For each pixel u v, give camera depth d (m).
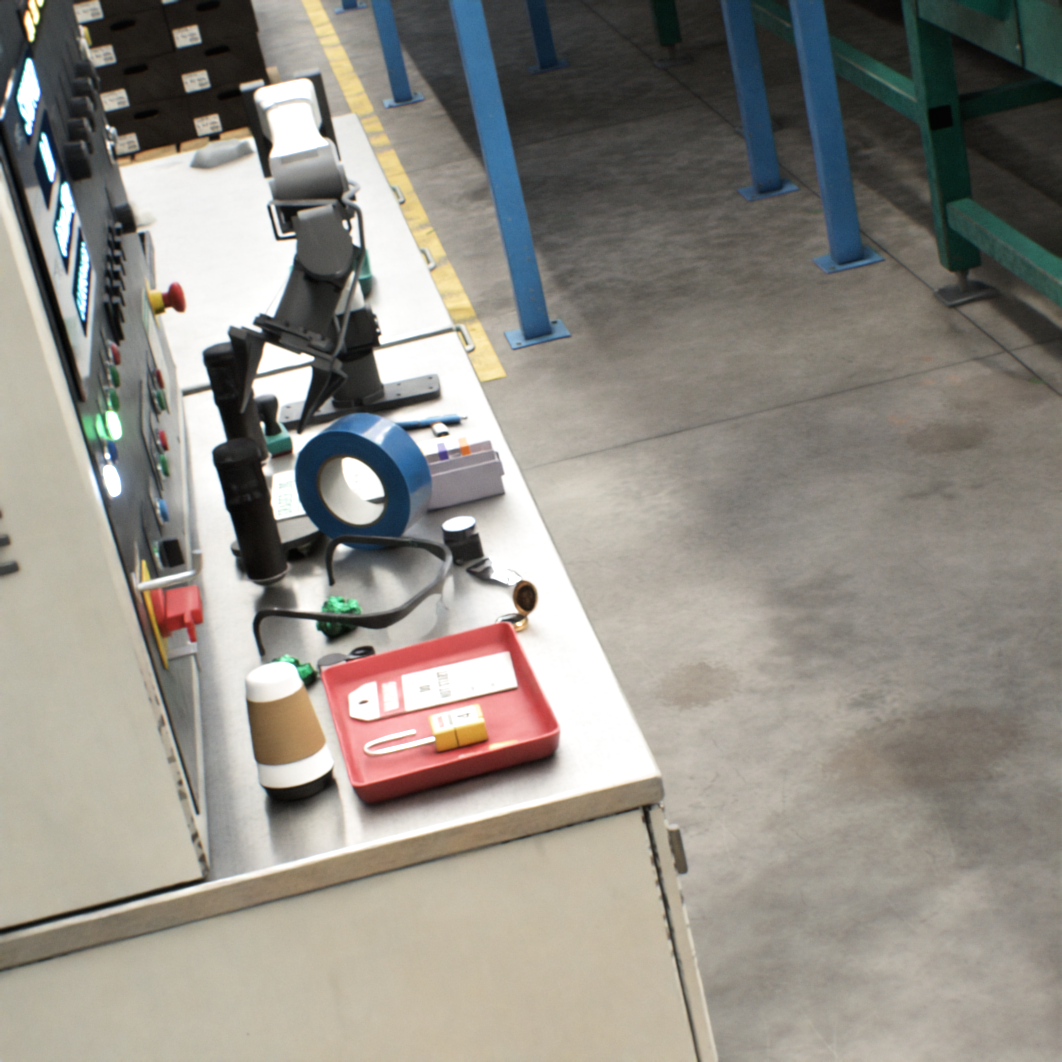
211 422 3.004
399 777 1.962
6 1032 1.932
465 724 2.026
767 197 6.820
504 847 1.940
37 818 1.867
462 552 2.414
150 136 8.472
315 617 2.243
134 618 1.830
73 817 1.871
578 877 1.961
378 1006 1.976
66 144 2.219
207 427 2.989
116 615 1.816
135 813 1.878
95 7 8.282
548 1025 2.009
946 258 5.604
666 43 8.699
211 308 3.502
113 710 1.844
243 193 4.155
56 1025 1.936
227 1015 1.957
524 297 5.984
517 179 5.872
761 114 6.770
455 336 3.133
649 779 1.932
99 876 1.894
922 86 5.438
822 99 5.917
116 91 8.398
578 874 1.960
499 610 2.289
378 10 8.946
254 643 2.334
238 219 3.983
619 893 1.972
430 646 2.195
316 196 2.447
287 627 2.354
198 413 3.049
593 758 1.973
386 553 2.481
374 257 3.583
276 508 2.648
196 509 2.720
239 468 2.385
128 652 1.828
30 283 1.718
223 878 1.911
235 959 1.940
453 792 1.967
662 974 2.008
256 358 2.498
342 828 1.948
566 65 9.095
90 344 1.940
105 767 1.860
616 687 2.086
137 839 1.887
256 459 2.391
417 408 2.893
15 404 1.744
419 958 1.966
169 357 3.003
